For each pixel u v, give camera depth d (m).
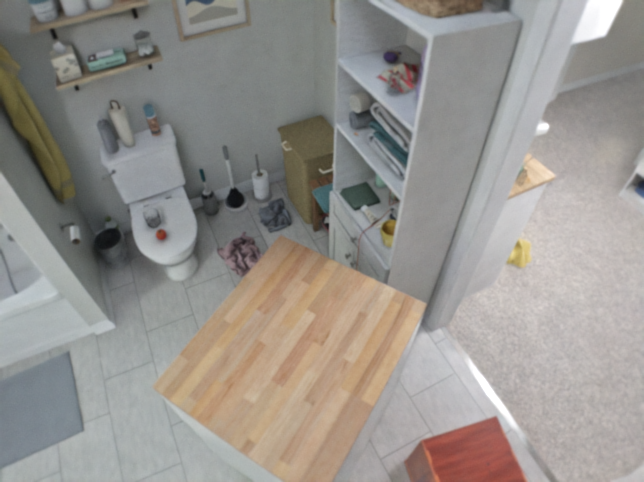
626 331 2.419
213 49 2.380
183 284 2.704
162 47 2.236
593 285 2.648
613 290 2.617
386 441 2.063
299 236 2.960
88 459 1.988
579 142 3.661
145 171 2.496
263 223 2.982
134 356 2.372
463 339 2.428
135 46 2.163
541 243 2.891
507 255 2.437
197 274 2.756
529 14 1.167
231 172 2.918
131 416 2.142
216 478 1.948
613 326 2.445
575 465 1.942
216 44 2.367
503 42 1.213
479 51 1.197
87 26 1.980
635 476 1.446
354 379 1.348
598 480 1.891
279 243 1.723
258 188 3.096
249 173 3.169
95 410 2.156
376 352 1.409
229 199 3.063
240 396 1.313
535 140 3.671
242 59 2.507
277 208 3.062
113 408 2.167
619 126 3.840
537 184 1.959
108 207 2.796
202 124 2.698
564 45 1.191
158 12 2.096
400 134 1.541
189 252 2.414
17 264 2.618
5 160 1.634
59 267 2.005
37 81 2.042
